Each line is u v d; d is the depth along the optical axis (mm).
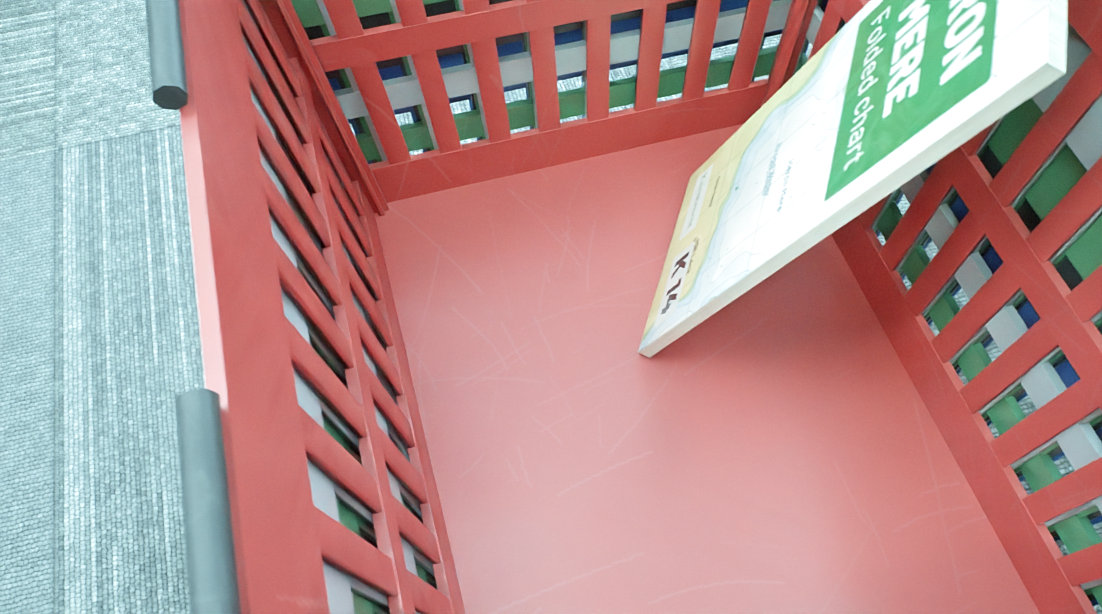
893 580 386
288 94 360
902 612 379
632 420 425
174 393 585
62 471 557
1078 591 358
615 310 457
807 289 463
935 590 384
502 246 478
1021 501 377
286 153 344
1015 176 348
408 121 708
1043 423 358
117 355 600
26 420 575
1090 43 304
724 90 501
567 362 442
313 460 243
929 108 283
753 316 455
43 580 523
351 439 306
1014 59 251
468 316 455
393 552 288
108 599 517
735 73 491
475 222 486
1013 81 247
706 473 412
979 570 388
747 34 472
